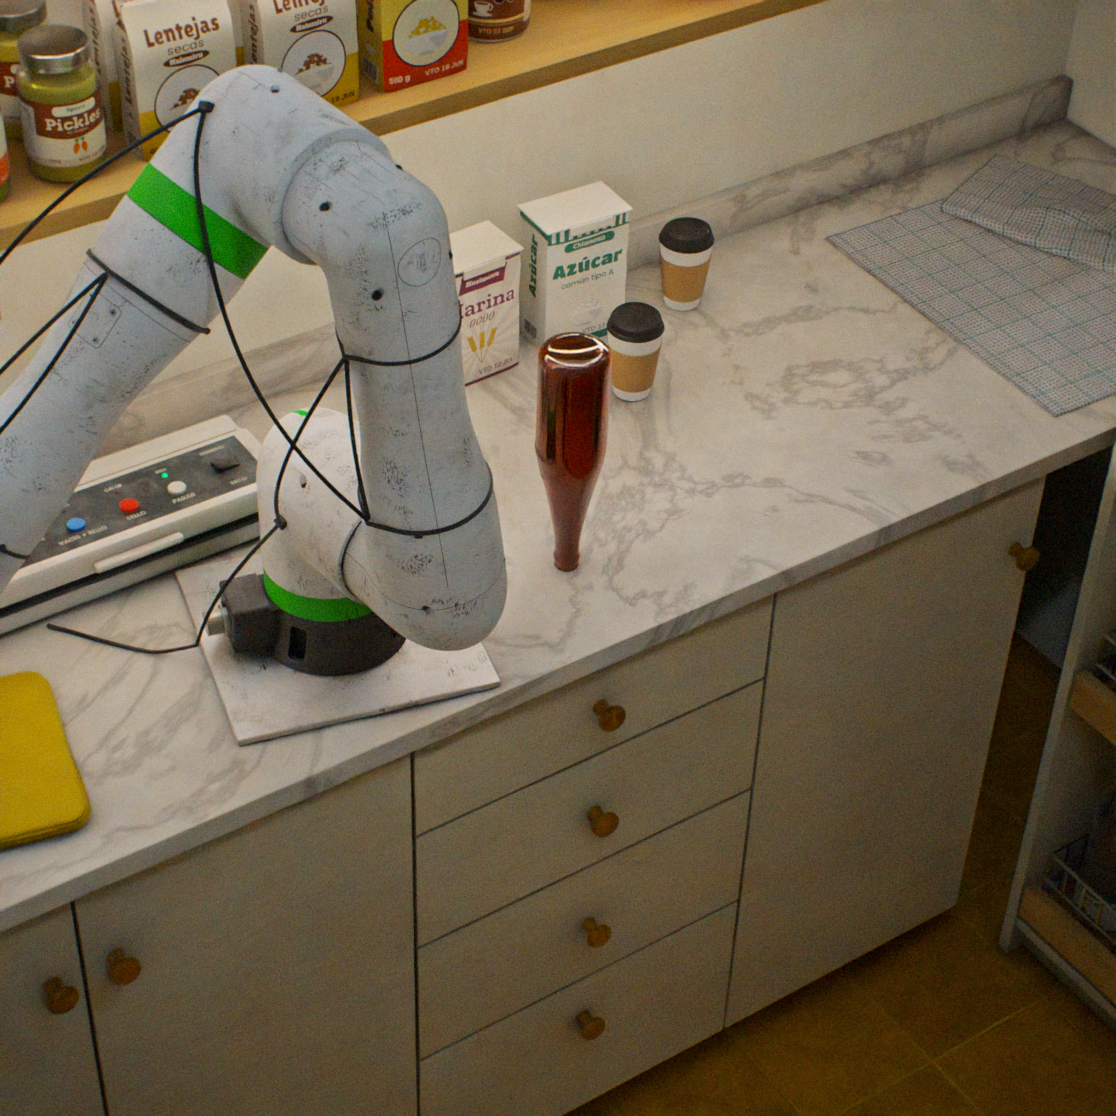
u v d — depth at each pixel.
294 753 2.289
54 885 2.152
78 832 2.202
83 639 2.404
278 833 2.321
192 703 2.338
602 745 2.548
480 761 2.441
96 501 2.457
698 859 2.793
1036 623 3.748
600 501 2.599
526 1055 2.825
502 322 2.731
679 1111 3.066
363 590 2.186
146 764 2.272
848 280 2.949
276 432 2.268
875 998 3.218
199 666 2.379
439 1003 2.655
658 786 2.656
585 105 2.777
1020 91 3.207
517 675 2.382
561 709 2.469
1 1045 2.266
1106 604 2.882
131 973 2.268
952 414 2.741
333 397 2.731
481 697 2.356
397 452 2.012
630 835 2.680
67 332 1.982
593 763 2.558
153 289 1.961
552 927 2.698
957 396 2.768
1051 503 3.609
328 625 2.330
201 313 1.992
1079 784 3.117
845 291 2.930
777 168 3.029
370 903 2.473
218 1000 2.420
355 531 2.184
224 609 2.351
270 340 2.707
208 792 2.246
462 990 2.666
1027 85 3.220
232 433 2.553
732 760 2.712
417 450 2.009
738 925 2.936
